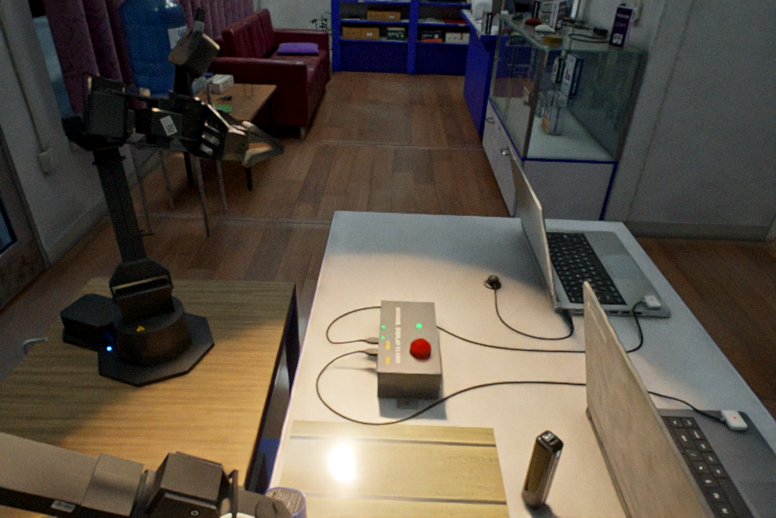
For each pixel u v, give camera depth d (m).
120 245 0.931
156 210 2.999
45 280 2.382
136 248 0.944
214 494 0.406
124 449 0.833
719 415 0.748
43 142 2.370
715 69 2.463
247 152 0.679
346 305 0.965
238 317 1.123
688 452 0.690
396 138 4.188
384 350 0.785
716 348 0.897
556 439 0.587
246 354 1.027
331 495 0.638
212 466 0.423
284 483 0.650
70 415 0.886
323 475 0.661
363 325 0.917
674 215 2.857
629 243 1.199
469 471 0.673
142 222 2.874
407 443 0.707
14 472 0.371
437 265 1.092
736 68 2.459
